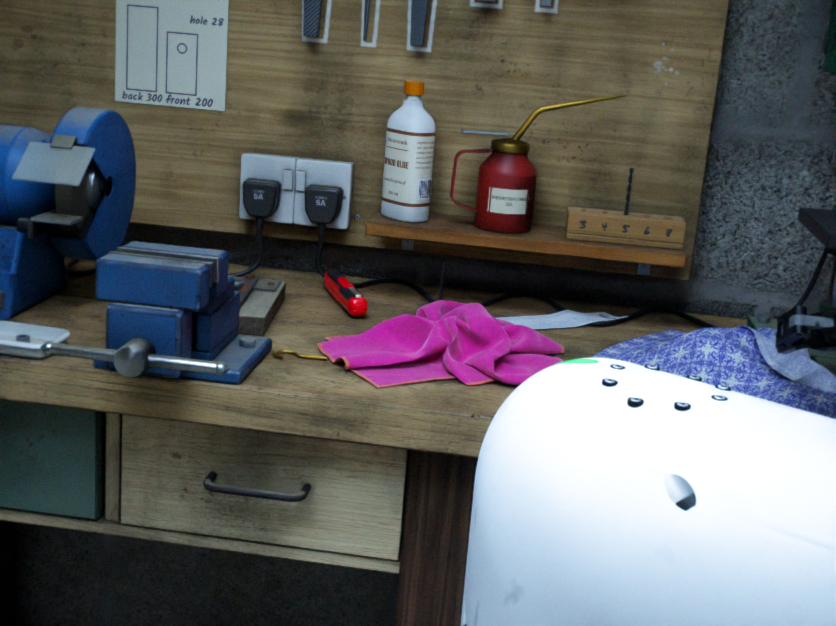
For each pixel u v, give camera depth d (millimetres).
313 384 1161
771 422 406
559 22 1457
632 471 400
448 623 1225
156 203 1586
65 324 1291
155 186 1580
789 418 410
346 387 1160
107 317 1069
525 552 413
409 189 1449
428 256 1614
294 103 1527
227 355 1184
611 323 1461
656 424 412
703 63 1446
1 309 1289
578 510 402
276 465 1206
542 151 1500
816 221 1186
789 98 1499
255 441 1203
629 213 1453
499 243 1427
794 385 1165
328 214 1503
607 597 391
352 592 1760
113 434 1233
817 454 386
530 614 412
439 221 1486
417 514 1199
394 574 1742
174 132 1558
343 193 1518
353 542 1217
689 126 1468
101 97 1559
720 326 1505
